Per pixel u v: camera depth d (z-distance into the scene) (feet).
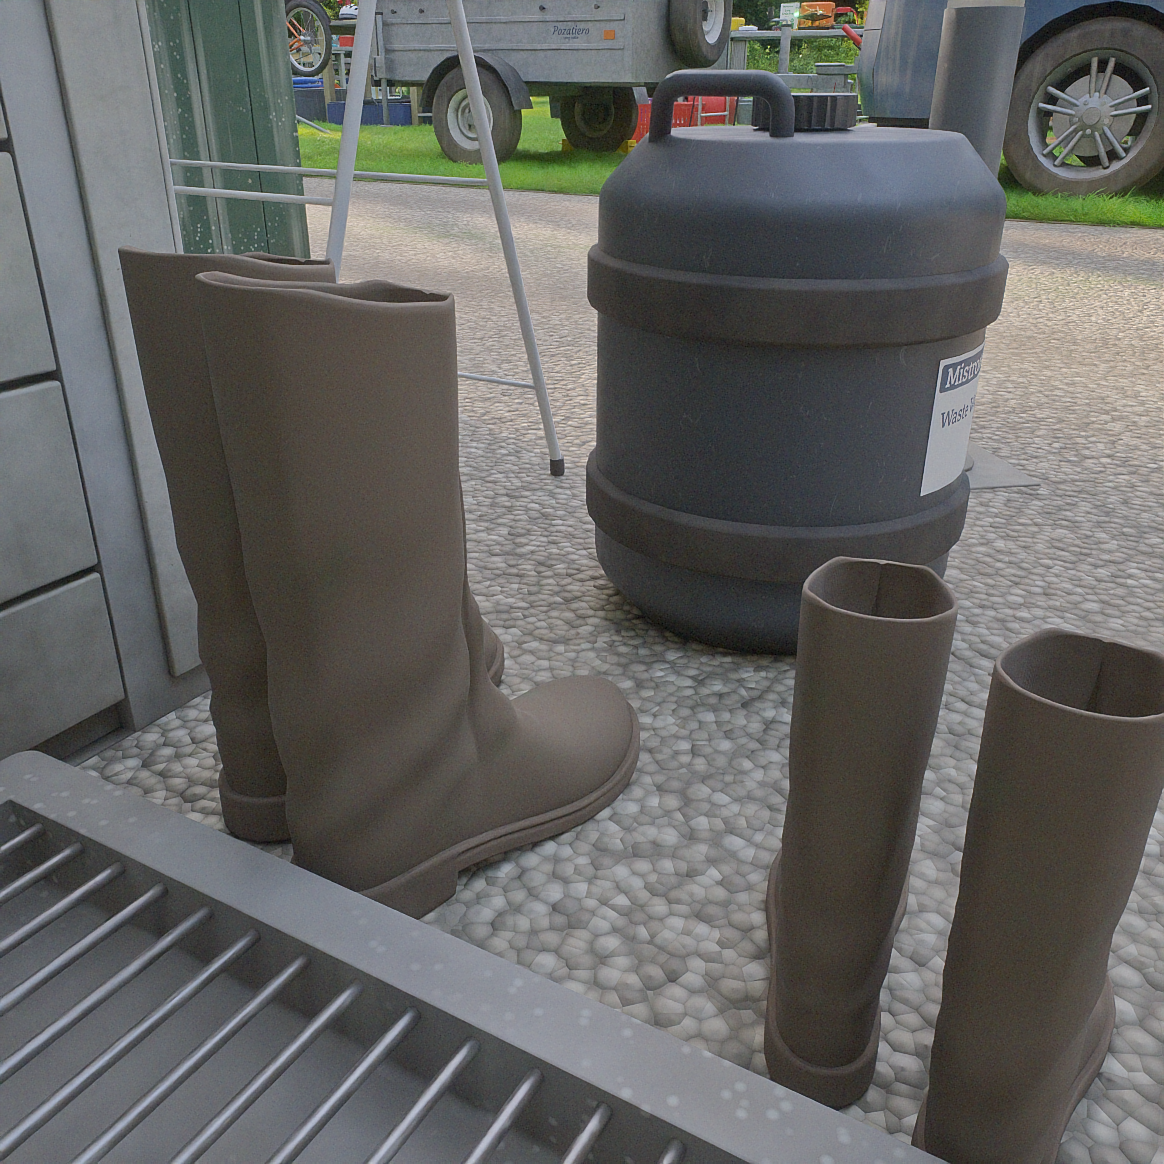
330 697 1.805
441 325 1.716
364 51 2.984
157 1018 1.639
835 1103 1.714
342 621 1.761
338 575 1.719
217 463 1.936
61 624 2.451
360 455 1.657
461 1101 1.676
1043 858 1.242
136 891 1.964
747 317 2.559
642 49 16.794
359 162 18.803
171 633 2.701
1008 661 1.354
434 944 1.734
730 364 2.651
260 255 2.151
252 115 5.768
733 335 2.590
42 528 2.355
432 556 1.847
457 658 2.005
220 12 5.474
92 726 2.652
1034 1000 1.337
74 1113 1.675
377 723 1.887
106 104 2.248
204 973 1.716
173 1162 1.420
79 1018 1.650
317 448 1.616
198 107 5.504
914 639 1.355
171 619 2.691
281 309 1.515
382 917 1.789
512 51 17.526
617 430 2.987
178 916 1.920
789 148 2.518
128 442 2.491
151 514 2.569
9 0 2.060
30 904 2.090
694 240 2.580
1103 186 13.174
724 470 2.767
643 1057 1.537
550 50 17.194
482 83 17.459
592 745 2.401
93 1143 1.447
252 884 1.861
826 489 2.742
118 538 2.530
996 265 2.743
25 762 2.189
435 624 1.898
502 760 2.187
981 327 2.725
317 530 1.670
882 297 2.519
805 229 2.477
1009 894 1.287
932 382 2.712
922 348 2.650
